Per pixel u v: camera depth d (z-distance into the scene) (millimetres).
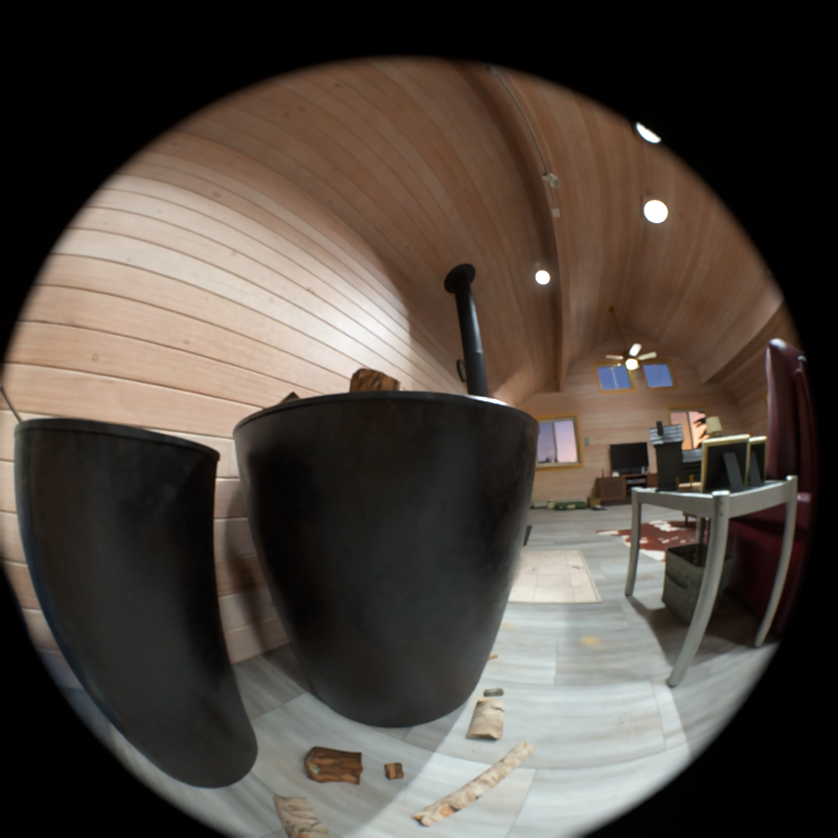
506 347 3252
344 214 1046
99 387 289
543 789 119
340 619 345
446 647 370
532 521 3526
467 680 422
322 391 1009
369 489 320
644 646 432
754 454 226
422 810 126
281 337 823
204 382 581
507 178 972
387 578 333
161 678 128
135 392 392
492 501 368
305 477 328
